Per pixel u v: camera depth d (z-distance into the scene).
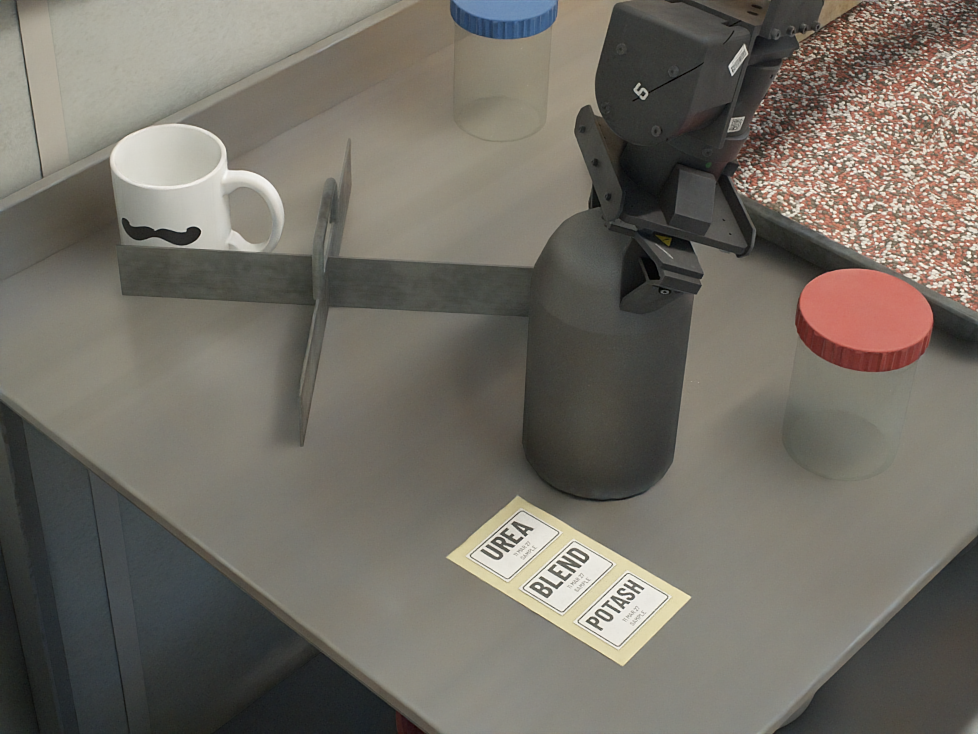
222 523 1.179
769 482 1.222
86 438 1.235
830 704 1.873
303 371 1.224
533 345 1.161
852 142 1.501
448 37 1.620
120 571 1.650
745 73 1.038
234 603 1.812
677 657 1.106
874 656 1.923
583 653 1.106
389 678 1.088
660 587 1.147
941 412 1.280
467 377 1.293
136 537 1.647
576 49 1.630
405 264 1.320
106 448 1.228
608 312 1.107
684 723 1.069
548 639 1.114
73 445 1.231
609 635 1.116
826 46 1.615
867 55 1.611
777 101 1.548
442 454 1.233
